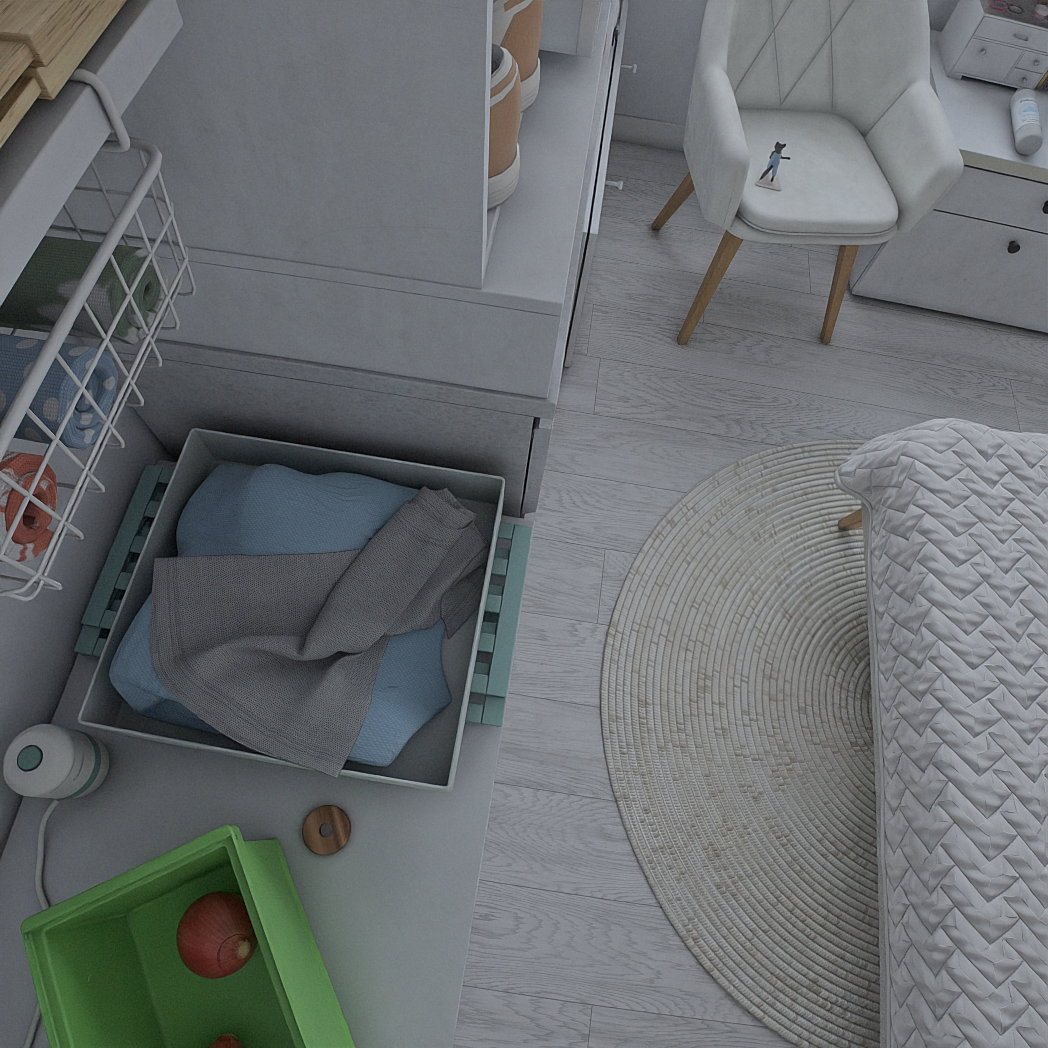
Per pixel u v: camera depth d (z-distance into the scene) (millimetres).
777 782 1470
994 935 961
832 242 1596
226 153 445
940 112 1498
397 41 362
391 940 643
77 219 517
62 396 317
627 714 1506
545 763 1461
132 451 807
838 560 1697
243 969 617
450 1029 616
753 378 1923
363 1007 618
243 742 614
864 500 1468
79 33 259
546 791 1438
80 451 710
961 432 1325
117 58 279
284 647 647
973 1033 913
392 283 535
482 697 745
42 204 254
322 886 659
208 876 647
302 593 694
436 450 758
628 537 1694
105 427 330
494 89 455
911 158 1549
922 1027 978
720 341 1970
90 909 509
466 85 381
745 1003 1287
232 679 629
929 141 1497
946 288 1981
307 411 722
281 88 397
